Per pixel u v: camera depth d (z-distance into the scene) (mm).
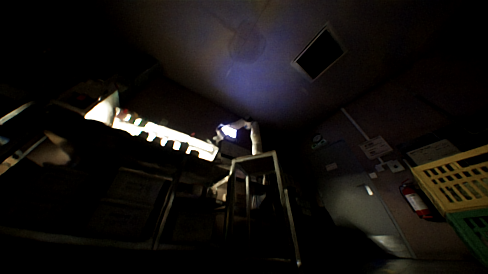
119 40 1970
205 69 2319
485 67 1238
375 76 2195
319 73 2204
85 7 1619
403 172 1652
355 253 1762
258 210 1397
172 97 2287
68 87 1362
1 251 624
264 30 1808
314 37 1823
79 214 969
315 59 2028
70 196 653
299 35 1824
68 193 652
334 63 2092
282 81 2422
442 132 1435
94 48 1497
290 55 2051
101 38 1943
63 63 1115
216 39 1933
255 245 1280
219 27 1808
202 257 1279
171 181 1462
